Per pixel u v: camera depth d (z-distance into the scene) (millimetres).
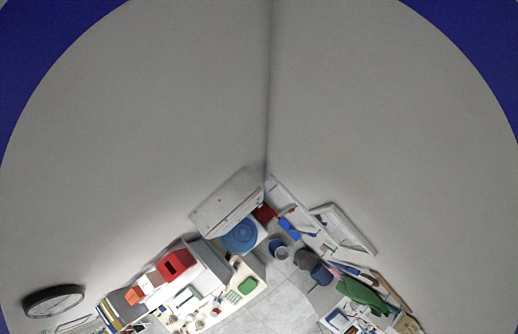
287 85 336
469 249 125
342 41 165
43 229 113
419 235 263
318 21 163
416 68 110
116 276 484
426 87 113
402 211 284
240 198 674
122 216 311
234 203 668
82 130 129
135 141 222
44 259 120
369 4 94
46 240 123
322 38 184
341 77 216
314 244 1657
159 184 357
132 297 546
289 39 229
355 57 170
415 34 81
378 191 324
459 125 96
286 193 980
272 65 318
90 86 106
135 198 315
